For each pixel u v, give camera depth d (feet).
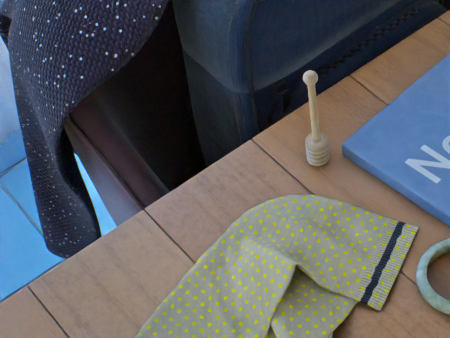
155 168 4.095
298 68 3.402
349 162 3.123
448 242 2.877
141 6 3.230
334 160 3.128
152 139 4.101
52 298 2.806
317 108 2.973
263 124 3.464
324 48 3.447
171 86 4.166
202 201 3.029
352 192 3.048
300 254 2.884
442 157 3.065
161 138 4.168
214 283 2.824
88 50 3.284
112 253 2.907
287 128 3.215
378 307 2.775
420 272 2.815
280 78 3.368
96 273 2.862
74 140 3.513
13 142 6.461
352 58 3.506
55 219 4.386
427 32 3.493
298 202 3.015
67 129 3.522
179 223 2.976
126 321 2.759
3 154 6.396
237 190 3.055
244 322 2.740
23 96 3.756
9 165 6.336
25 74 3.493
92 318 2.765
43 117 3.433
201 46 3.310
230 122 3.476
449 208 2.941
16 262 5.855
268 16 3.175
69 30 3.310
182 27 3.350
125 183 3.456
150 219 2.986
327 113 3.255
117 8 3.259
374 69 3.380
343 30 3.470
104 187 3.565
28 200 6.154
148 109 4.071
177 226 2.969
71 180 3.790
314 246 2.891
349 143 3.104
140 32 3.240
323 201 3.017
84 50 3.288
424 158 3.063
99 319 2.763
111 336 2.728
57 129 3.358
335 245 2.888
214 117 3.561
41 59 3.364
